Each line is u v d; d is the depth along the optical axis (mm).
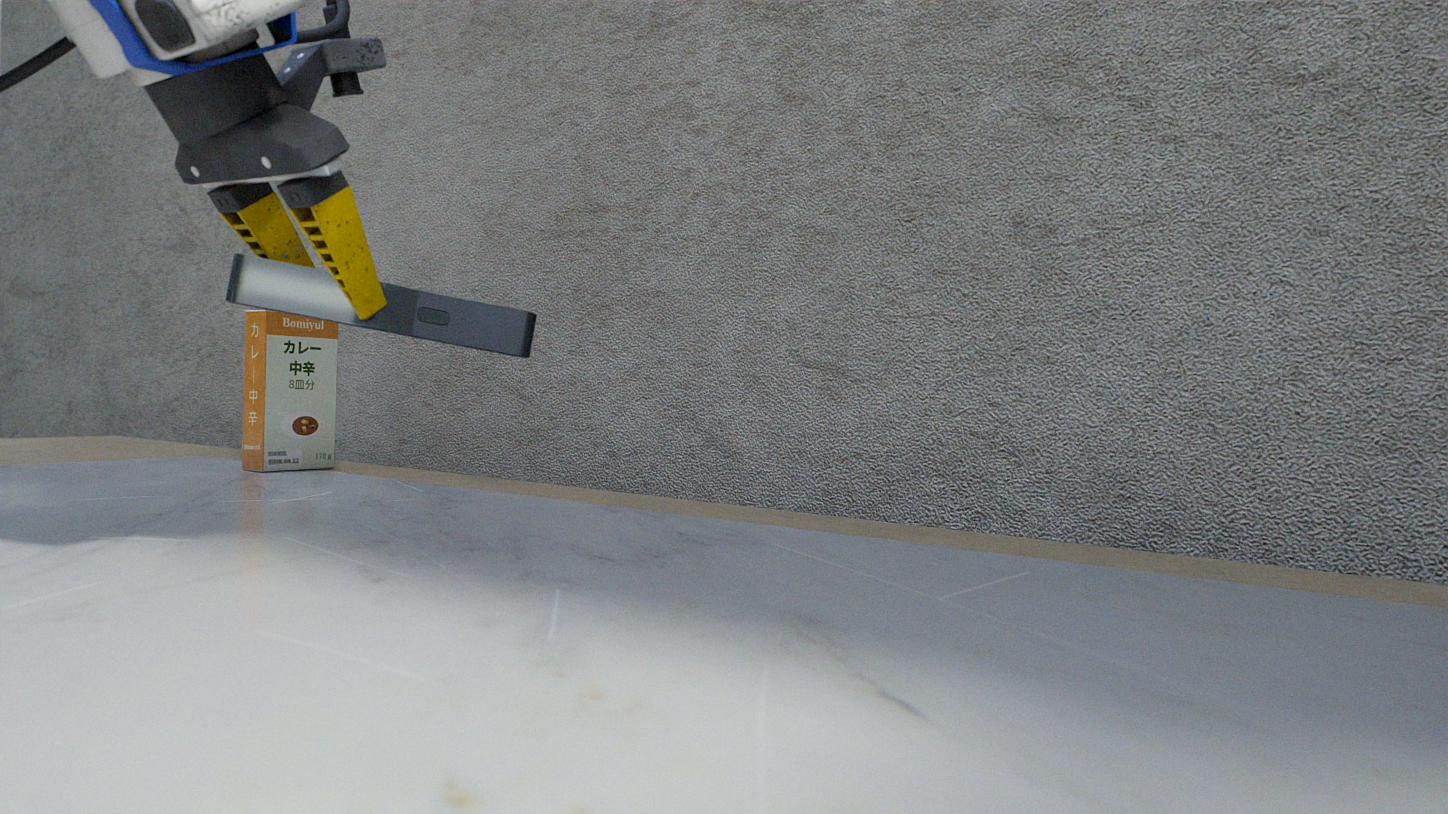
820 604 438
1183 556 619
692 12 908
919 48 789
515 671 322
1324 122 639
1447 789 250
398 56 1128
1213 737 283
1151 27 695
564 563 514
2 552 490
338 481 857
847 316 823
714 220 895
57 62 1571
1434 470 608
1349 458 632
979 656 361
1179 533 686
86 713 270
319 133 450
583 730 270
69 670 307
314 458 951
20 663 312
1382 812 234
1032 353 740
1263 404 658
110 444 1180
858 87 818
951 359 774
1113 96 709
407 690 299
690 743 263
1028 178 742
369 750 251
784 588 470
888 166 803
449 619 388
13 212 1655
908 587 483
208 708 277
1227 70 670
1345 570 633
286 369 921
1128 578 528
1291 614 452
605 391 963
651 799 227
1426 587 541
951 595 467
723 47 889
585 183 977
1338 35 635
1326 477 639
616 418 956
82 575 444
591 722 277
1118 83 707
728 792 233
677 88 917
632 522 671
